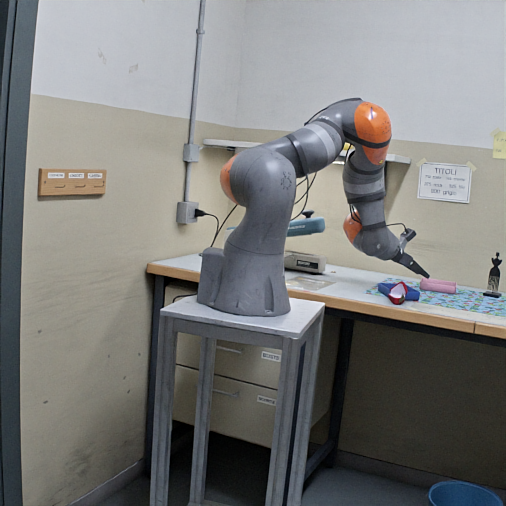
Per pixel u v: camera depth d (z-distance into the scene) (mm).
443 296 2171
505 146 2322
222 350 2262
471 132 2375
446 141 2421
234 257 1693
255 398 2221
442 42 2389
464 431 2484
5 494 1783
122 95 2063
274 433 1600
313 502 2397
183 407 2361
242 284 1677
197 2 2385
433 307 1980
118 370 2267
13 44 1593
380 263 2585
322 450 2552
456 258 2446
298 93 2674
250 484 2504
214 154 2688
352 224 2087
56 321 1927
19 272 1745
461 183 2410
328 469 2688
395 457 2624
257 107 2764
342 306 1996
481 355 2432
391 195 2539
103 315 2143
